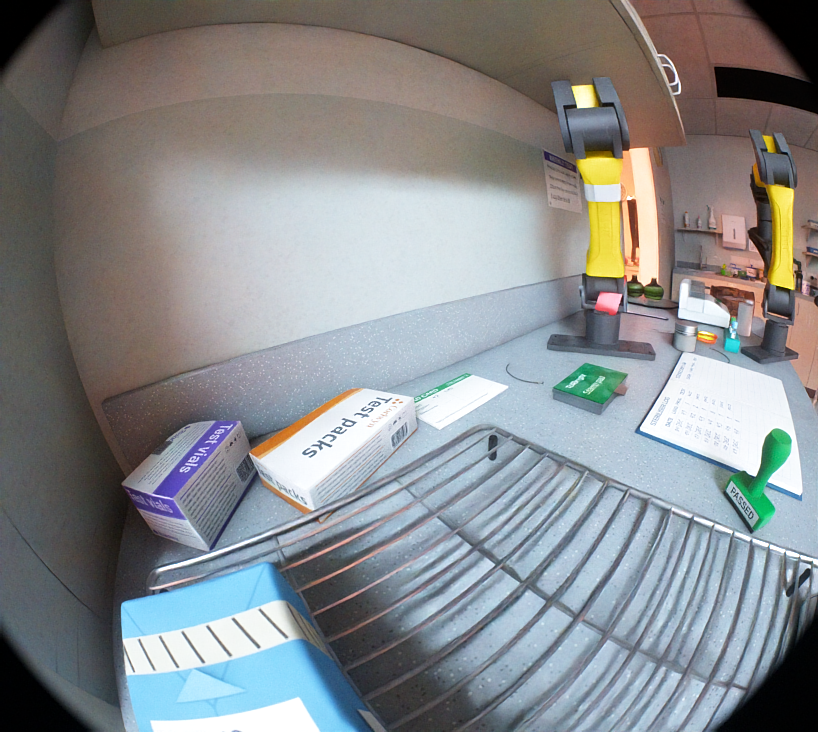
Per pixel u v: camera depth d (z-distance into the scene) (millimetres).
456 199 436
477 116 423
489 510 194
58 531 85
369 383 395
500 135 462
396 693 77
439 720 60
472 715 60
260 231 294
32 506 68
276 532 161
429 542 175
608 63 276
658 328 511
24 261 100
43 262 134
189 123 209
